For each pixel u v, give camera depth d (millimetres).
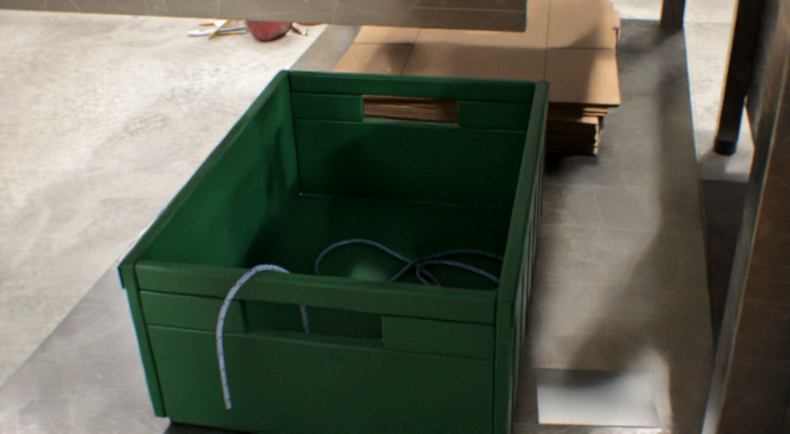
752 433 474
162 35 2405
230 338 699
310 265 955
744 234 441
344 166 1055
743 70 1597
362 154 1041
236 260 895
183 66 2200
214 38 2367
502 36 1386
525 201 741
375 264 952
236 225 889
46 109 2006
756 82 1518
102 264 1451
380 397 696
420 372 675
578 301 901
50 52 2327
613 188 1093
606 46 1330
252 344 697
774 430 469
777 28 401
